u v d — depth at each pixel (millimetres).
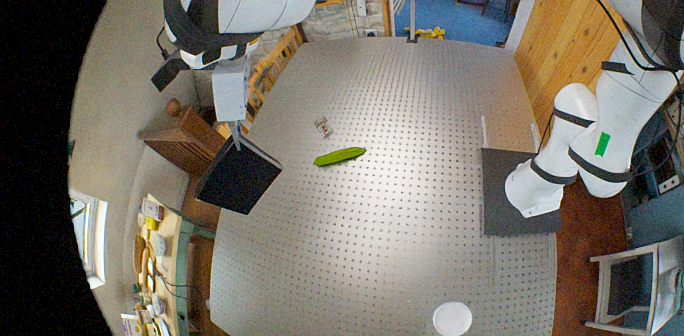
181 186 1250
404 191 641
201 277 653
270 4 114
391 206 619
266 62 891
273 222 575
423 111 781
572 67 685
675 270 385
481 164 687
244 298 438
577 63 646
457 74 886
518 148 719
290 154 694
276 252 531
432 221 601
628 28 109
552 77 855
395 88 835
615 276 858
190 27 57
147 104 600
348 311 471
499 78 890
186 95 1317
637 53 121
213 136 603
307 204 610
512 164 660
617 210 1353
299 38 1147
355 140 719
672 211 686
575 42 626
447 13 2710
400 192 639
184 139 538
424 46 985
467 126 755
